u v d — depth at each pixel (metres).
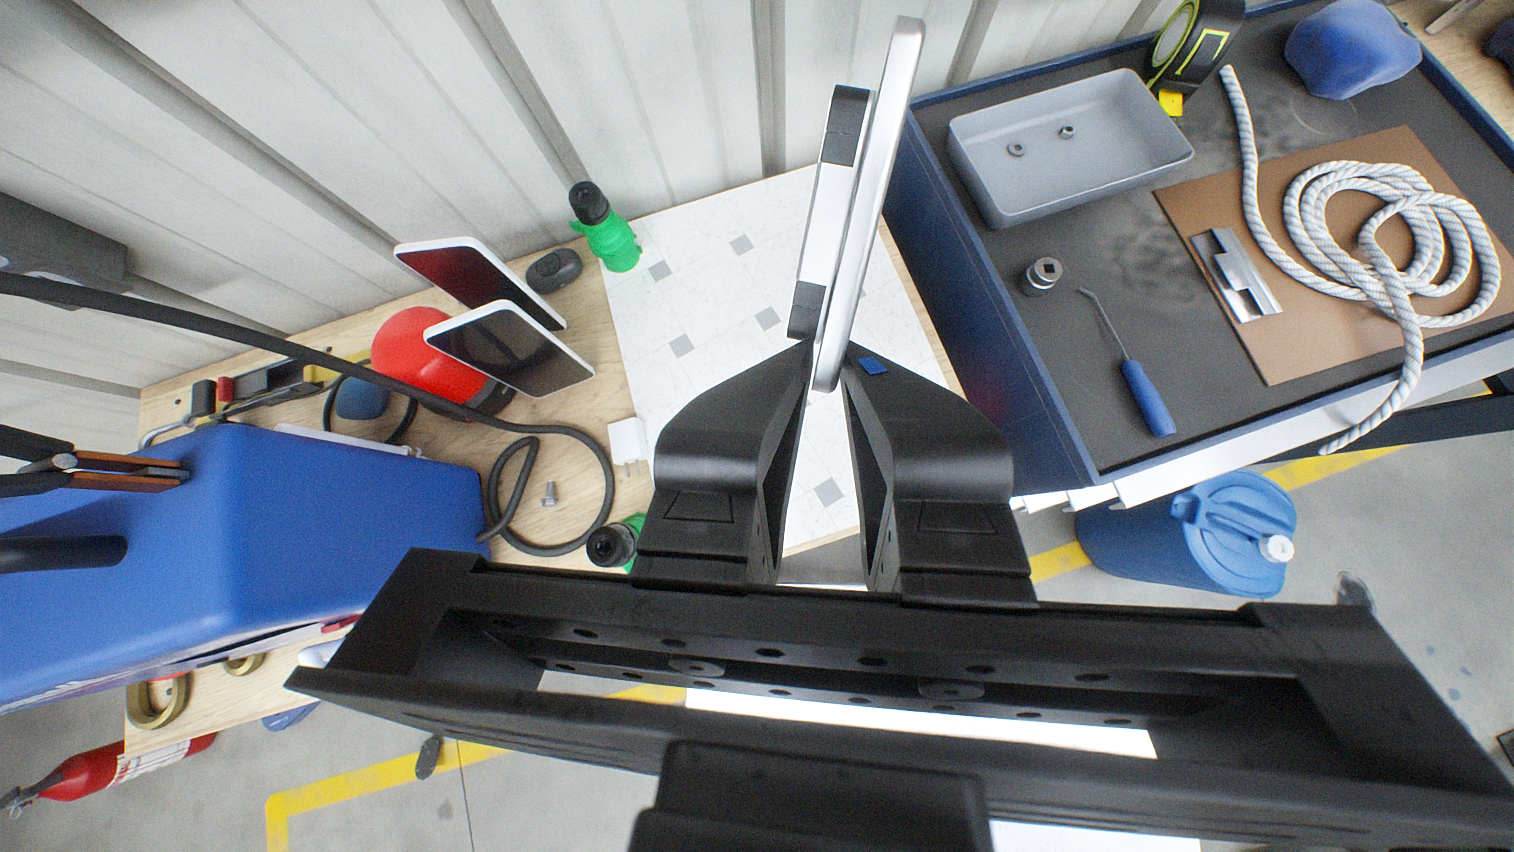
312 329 0.535
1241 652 0.053
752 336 0.490
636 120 0.423
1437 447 1.245
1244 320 0.395
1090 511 1.203
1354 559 1.189
